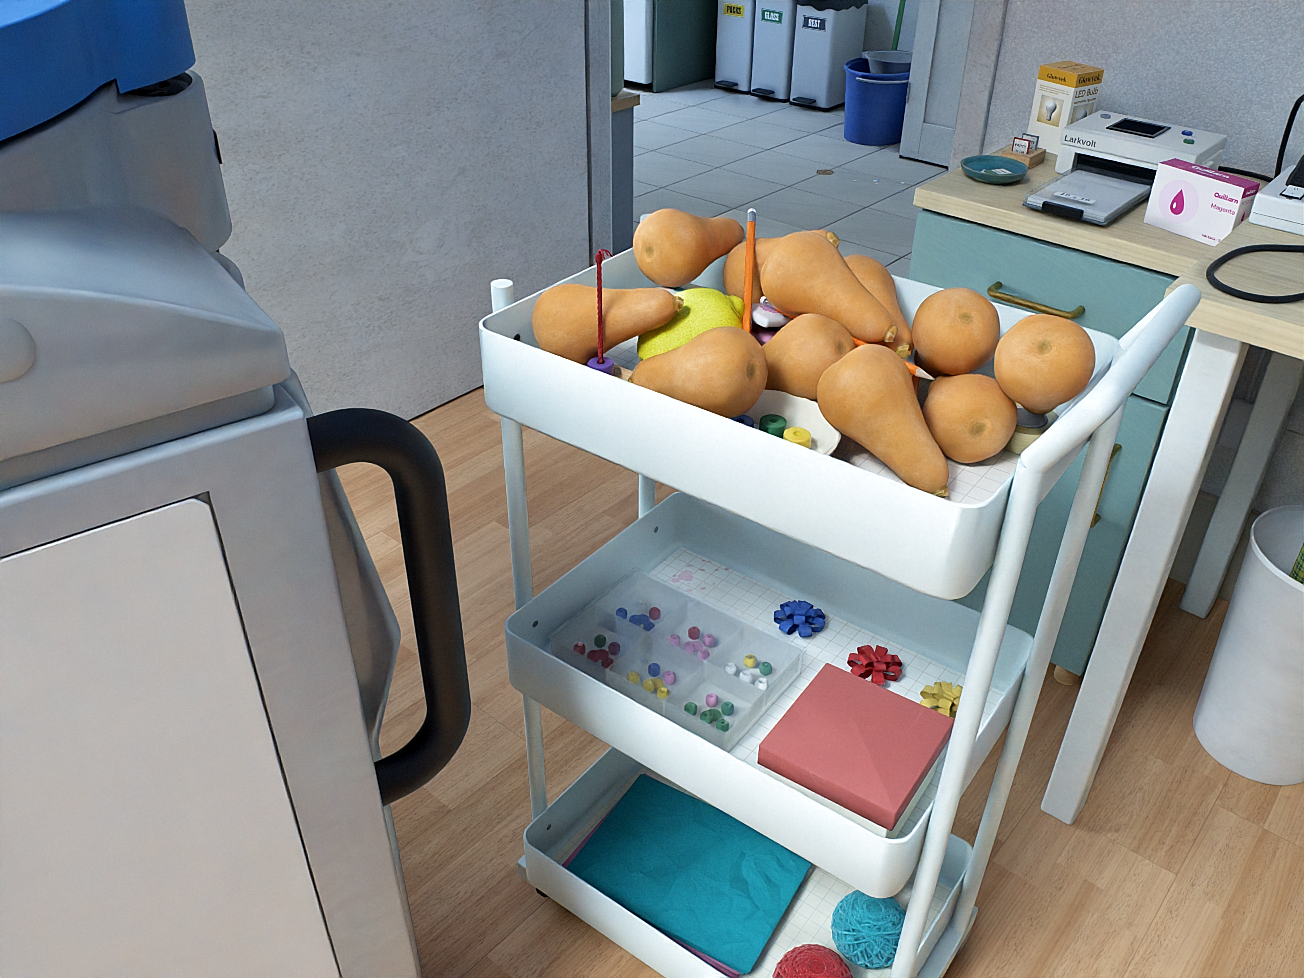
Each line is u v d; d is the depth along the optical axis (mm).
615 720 950
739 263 937
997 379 753
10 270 481
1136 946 1244
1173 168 1235
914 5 4271
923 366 872
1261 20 1409
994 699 1027
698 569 1192
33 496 516
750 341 763
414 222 2058
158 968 710
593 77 2319
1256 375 1600
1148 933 1259
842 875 851
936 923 1089
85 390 508
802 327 800
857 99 3916
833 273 837
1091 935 1257
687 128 4166
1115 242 1243
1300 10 1374
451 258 2164
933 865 844
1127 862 1344
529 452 2155
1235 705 1424
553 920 1272
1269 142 1466
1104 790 1442
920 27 3605
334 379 2054
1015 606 1560
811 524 705
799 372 797
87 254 521
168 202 674
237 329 539
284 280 1886
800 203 3436
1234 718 1432
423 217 2070
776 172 3706
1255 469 1581
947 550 648
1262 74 1436
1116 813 1409
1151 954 1235
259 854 716
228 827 688
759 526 1150
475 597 1775
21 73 516
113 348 507
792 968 1051
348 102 1848
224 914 722
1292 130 1440
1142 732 1531
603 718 961
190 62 677
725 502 744
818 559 1119
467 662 1645
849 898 1121
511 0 2030
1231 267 1040
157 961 706
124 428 537
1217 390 1031
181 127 669
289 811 713
